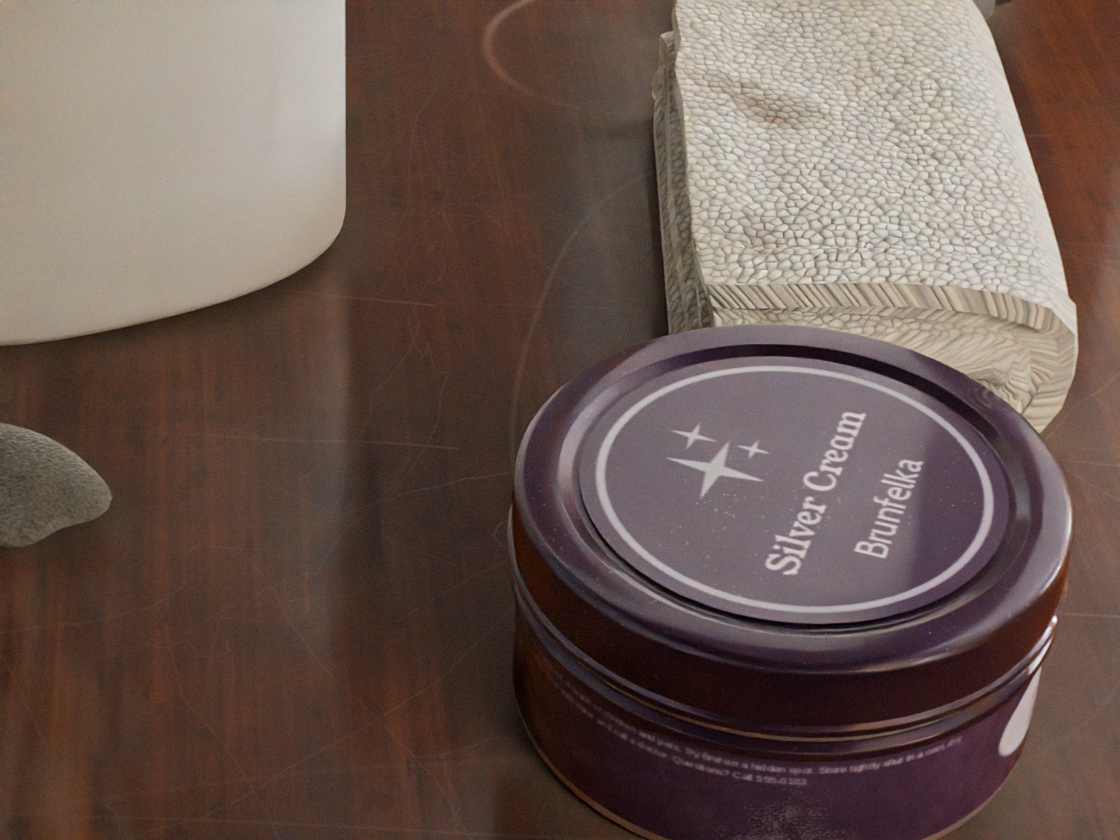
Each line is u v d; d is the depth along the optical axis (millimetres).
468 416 475
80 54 454
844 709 374
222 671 423
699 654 372
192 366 483
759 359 424
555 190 532
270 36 470
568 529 390
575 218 524
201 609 434
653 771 389
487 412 476
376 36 575
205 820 398
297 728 414
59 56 452
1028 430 412
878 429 412
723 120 484
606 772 395
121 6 452
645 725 383
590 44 576
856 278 448
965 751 391
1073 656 433
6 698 416
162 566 441
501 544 449
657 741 385
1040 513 397
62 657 424
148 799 401
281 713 416
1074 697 426
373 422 473
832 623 377
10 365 481
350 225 520
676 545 389
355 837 397
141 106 464
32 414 471
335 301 500
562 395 415
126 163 469
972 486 402
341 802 402
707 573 384
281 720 415
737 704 375
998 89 507
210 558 443
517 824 400
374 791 404
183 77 464
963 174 477
